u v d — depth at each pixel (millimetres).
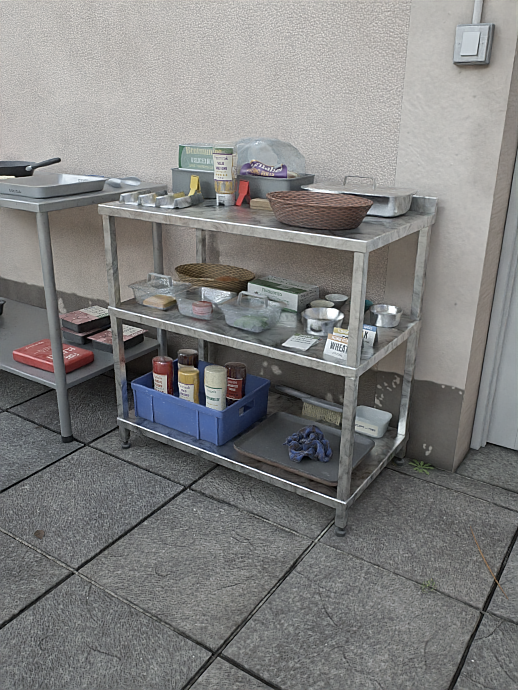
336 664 1388
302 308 2014
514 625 1503
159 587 1600
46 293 2055
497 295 2048
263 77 2061
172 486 2017
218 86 2165
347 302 2143
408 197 1787
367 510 1913
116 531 1804
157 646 1427
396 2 1765
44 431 2338
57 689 1320
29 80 2666
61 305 3011
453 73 1736
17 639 1441
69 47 2486
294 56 1980
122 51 2348
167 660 1392
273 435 2070
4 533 1796
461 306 1924
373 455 1981
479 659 1407
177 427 2104
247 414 2110
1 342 2576
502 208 1896
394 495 1987
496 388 2211
